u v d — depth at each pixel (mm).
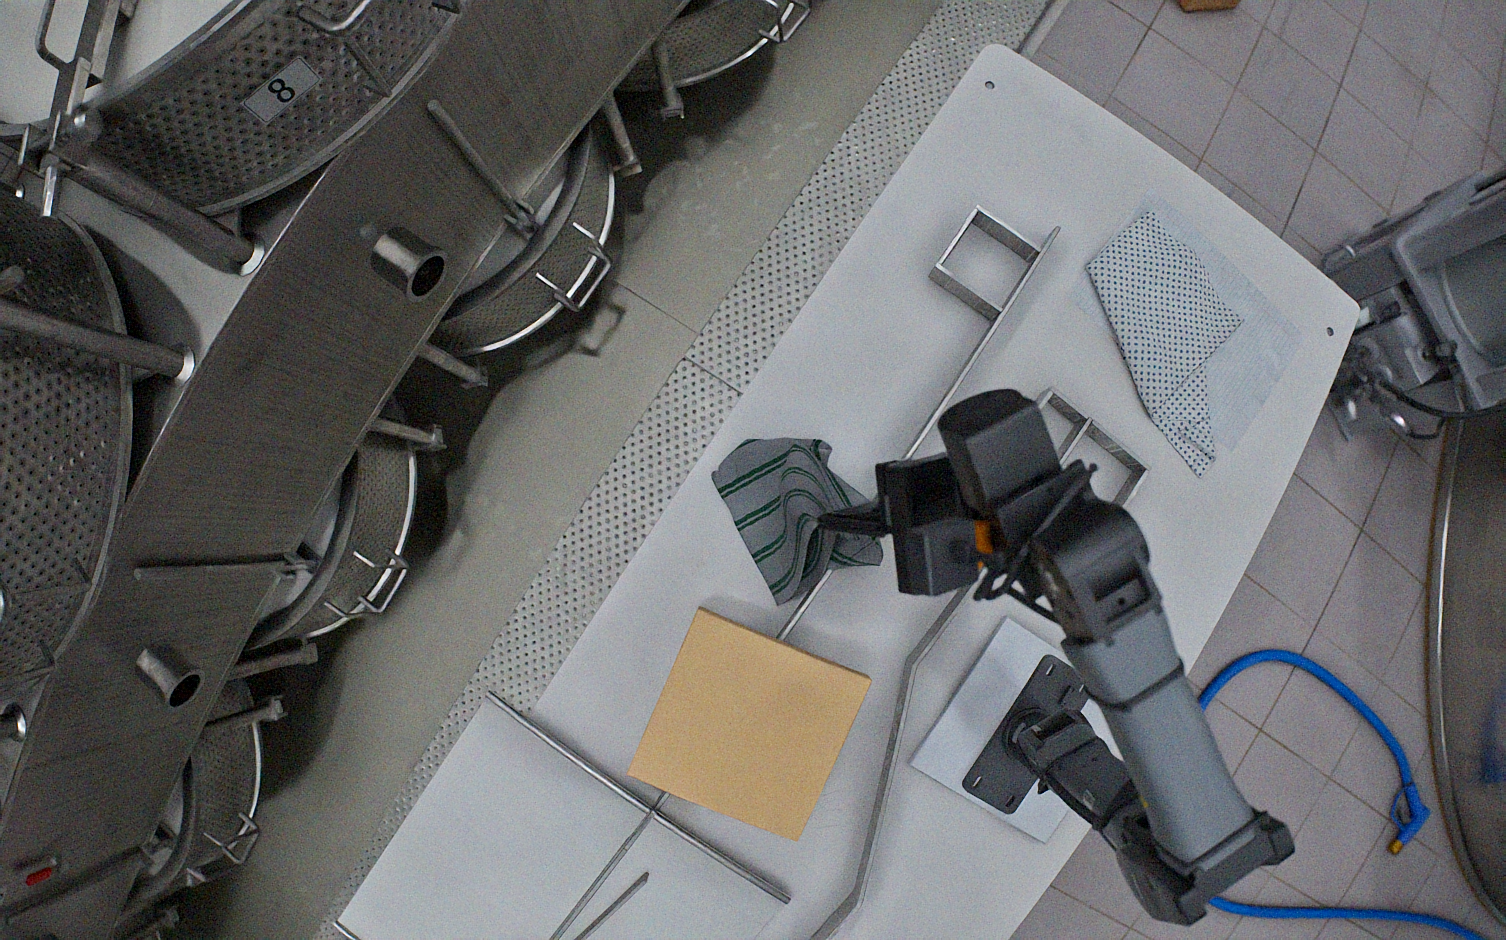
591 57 1104
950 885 845
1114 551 425
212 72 526
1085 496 476
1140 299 896
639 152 1782
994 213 923
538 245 1250
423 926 839
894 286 915
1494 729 1412
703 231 1760
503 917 842
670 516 892
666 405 1561
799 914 844
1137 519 886
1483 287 1161
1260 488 887
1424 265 1255
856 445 897
